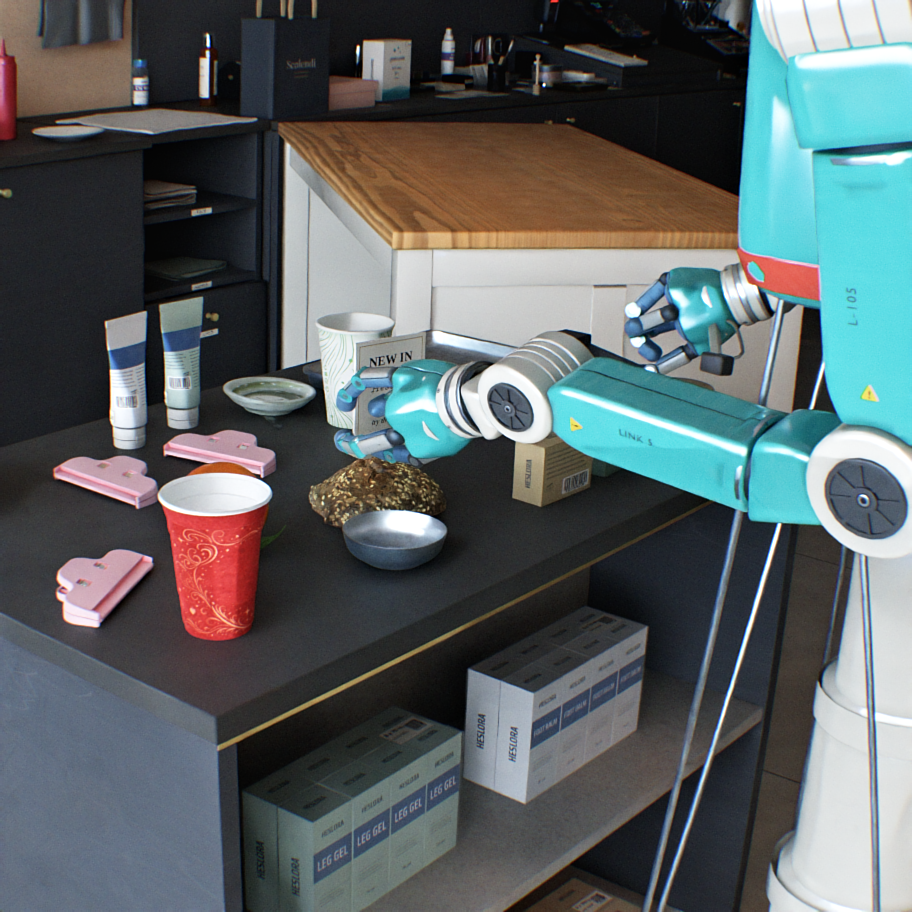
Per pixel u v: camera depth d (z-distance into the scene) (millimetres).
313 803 1308
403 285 2131
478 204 2317
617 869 1984
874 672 1196
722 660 1801
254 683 1051
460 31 4365
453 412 1182
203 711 1011
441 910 1382
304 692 1070
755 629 1762
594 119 4187
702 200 2450
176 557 1098
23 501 1358
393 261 2148
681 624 1826
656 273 2210
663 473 1066
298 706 1071
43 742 1169
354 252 3308
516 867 1454
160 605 1164
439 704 1702
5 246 2780
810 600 3130
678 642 1835
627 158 2880
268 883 1339
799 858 1291
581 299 2203
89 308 2979
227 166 3340
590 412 1083
